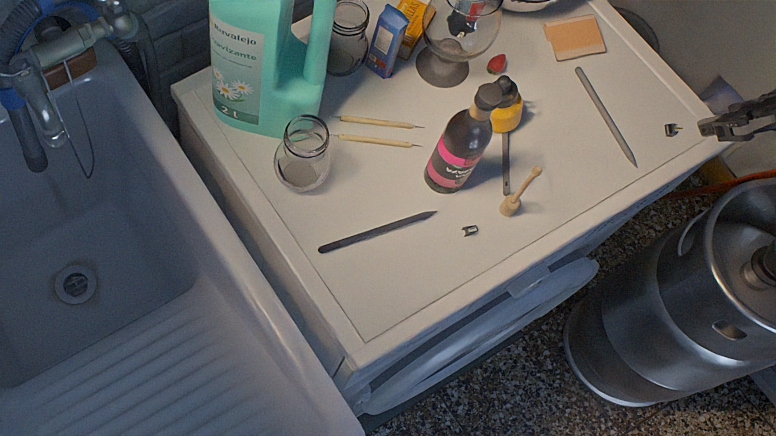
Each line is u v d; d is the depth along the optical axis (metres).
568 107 1.022
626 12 1.897
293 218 0.966
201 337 0.966
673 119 1.015
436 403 1.757
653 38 1.870
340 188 0.980
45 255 1.250
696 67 1.824
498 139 1.005
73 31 0.848
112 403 0.928
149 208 1.136
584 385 1.767
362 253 0.949
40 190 1.149
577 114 1.018
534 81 1.036
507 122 0.977
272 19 0.787
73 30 0.848
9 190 1.108
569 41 1.044
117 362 0.969
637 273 1.473
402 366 1.150
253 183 0.981
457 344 1.102
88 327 1.207
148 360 0.963
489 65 1.027
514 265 0.940
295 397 0.885
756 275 1.297
